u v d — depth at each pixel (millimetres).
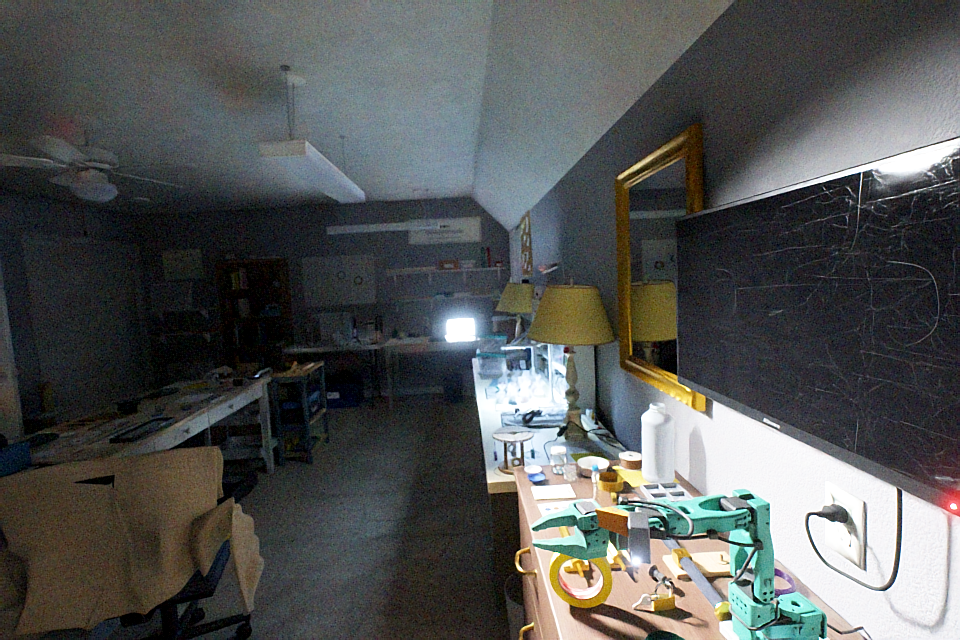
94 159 2451
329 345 5120
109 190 2521
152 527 1376
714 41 1042
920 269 537
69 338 4463
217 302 5559
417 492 3032
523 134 2517
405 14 1693
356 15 1681
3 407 3077
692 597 815
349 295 5579
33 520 1302
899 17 616
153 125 2648
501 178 3697
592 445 1751
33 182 3764
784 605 669
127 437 2058
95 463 1370
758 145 911
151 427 2223
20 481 1308
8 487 1297
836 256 654
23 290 4011
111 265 5100
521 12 1568
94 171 2515
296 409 3619
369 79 2214
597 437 1842
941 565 600
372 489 3109
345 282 5565
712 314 990
